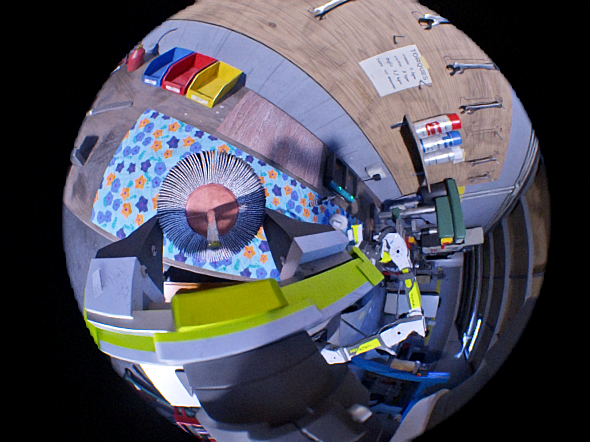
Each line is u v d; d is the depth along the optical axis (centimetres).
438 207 63.2
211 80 29.0
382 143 57.4
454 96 20.6
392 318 349.8
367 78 30.9
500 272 59.4
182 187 6.8
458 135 29.9
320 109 49.7
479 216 85.9
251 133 40.6
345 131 58.7
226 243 10.0
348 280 8.1
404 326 28.3
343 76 32.4
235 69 28.8
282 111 50.5
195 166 6.9
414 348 229.9
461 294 216.1
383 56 21.0
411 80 25.1
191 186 7.1
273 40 20.7
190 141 27.7
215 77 29.8
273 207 44.3
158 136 20.8
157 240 6.1
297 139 54.5
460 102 20.8
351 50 22.3
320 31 17.3
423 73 20.2
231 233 10.0
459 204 51.8
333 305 6.5
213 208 8.2
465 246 125.3
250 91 40.4
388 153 62.2
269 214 10.8
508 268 41.3
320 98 44.6
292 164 51.2
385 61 22.5
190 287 70.2
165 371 11.0
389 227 43.6
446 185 60.5
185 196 7.1
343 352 37.0
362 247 48.8
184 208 7.3
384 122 46.4
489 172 37.9
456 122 25.0
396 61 20.9
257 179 9.6
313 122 56.9
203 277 93.8
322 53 25.2
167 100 20.1
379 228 45.5
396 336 28.5
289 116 52.9
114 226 12.9
